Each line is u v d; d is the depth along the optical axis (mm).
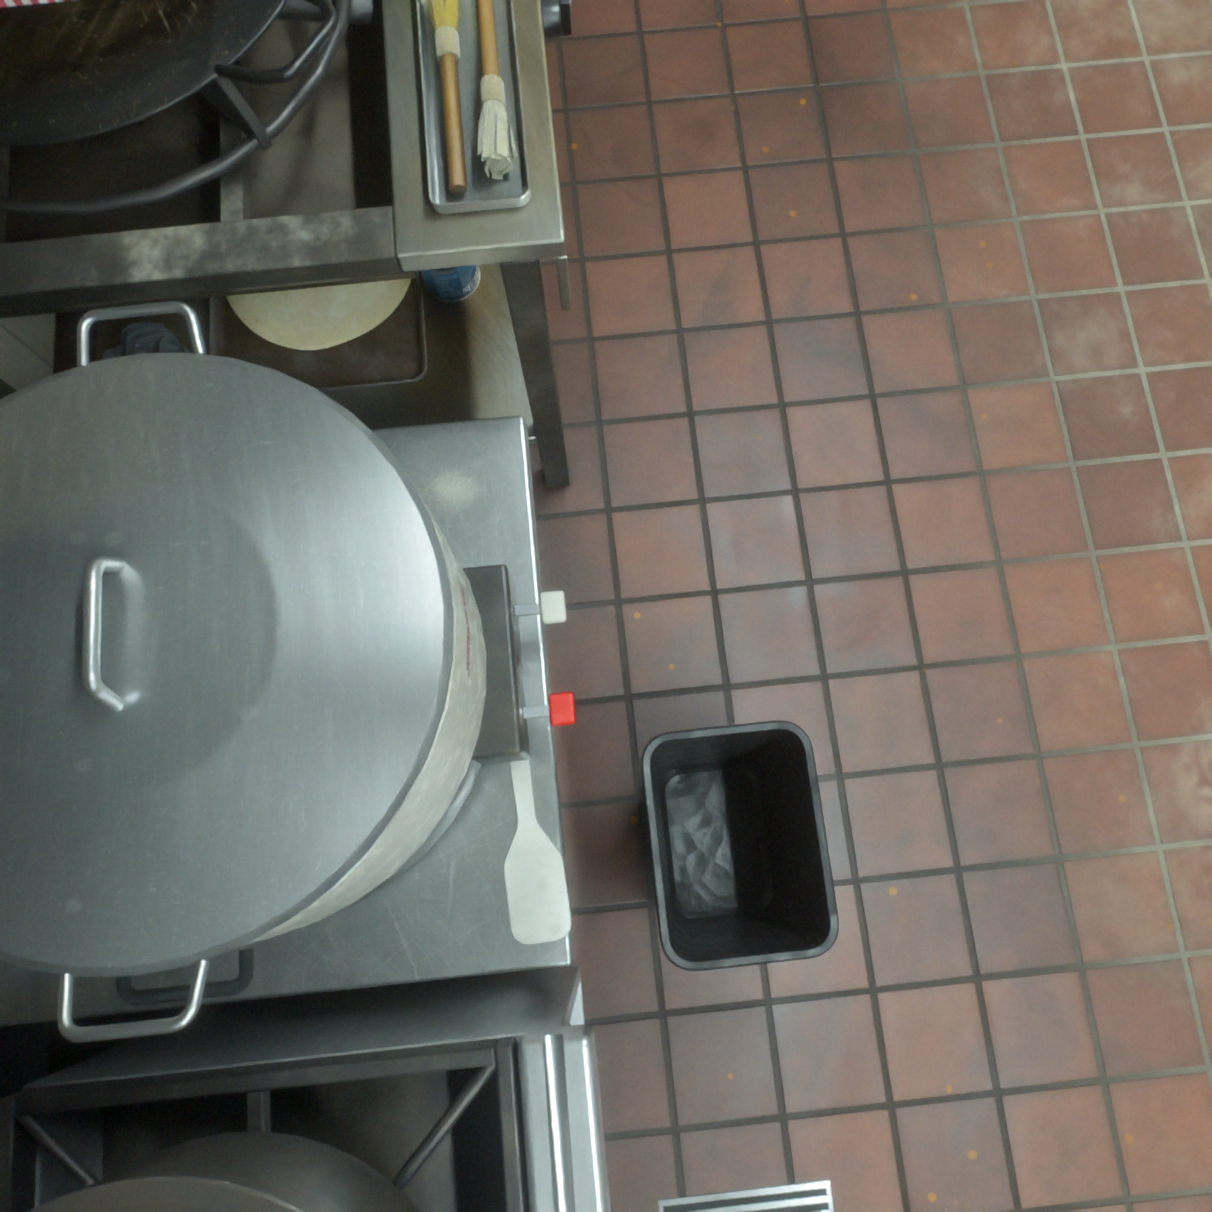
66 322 1578
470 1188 973
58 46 898
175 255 953
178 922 698
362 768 722
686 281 1723
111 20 904
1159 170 1771
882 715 1541
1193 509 1618
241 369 805
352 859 715
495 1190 972
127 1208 635
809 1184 1383
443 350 1480
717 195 1764
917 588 1589
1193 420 1655
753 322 1705
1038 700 1545
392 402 1461
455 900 1038
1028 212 1752
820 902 1211
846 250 1738
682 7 1862
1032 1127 1400
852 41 1841
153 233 958
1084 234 1741
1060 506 1620
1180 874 1481
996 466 1638
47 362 1509
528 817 1054
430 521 776
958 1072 1417
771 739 1306
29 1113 854
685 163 1780
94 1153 968
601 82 1822
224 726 710
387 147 1142
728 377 1679
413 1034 952
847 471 1637
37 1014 1014
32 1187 870
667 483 1634
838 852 1492
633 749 1532
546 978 1229
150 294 969
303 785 713
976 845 1493
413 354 1477
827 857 1189
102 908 697
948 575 1594
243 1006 1262
